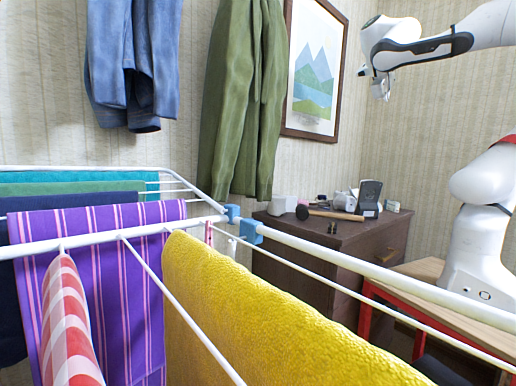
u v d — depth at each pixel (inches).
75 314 6.36
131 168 23.34
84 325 6.46
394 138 53.40
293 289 31.70
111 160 22.86
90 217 13.78
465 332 21.04
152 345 17.48
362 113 56.76
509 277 24.10
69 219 13.10
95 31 15.78
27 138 18.73
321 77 42.98
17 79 17.89
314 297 29.13
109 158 22.73
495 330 21.25
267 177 29.23
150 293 16.77
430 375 33.19
